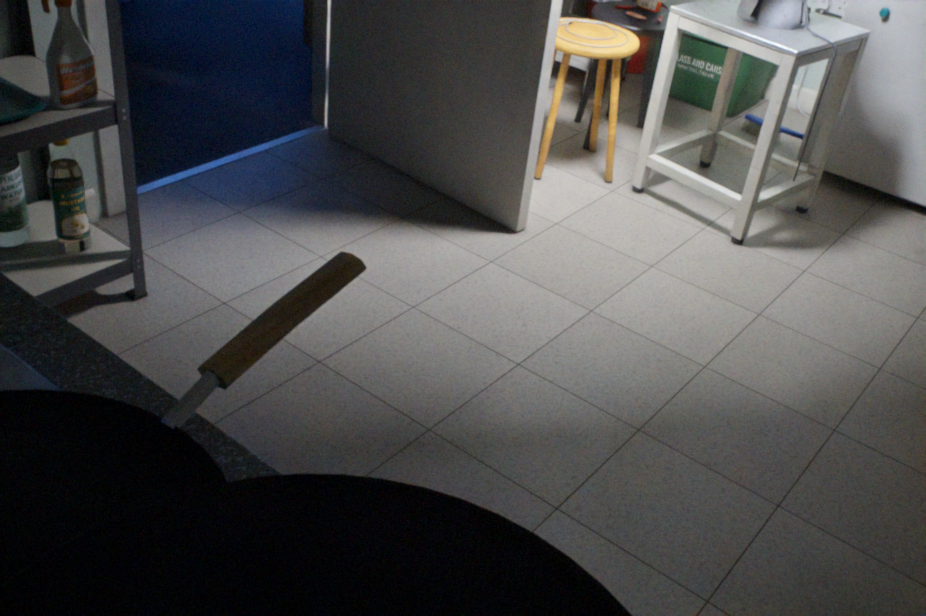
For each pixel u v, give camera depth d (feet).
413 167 9.836
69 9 6.341
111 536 1.282
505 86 8.626
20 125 6.311
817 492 6.583
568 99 12.319
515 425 6.837
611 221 9.617
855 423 7.275
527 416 6.934
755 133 11.931
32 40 7.266
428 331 7.691
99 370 2.240
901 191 10.466
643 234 9.458
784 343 8.093
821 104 10.644
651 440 6.857
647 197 10.163
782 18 8.869
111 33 6.448
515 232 9.216
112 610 1.281
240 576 1.376
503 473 6.412
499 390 7.152
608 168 10.270
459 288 8.275
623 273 8.783
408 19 9.144
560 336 7.828
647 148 9.912
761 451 6.884
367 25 9.553
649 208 9.951
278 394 6.846
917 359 8.103
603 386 7.328
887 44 9.982
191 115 10.680
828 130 9.701
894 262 9.524
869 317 8.592
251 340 1.944
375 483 1.400
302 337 7.445
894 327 8.495
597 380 7.384
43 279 7.043
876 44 10.048
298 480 1.391
